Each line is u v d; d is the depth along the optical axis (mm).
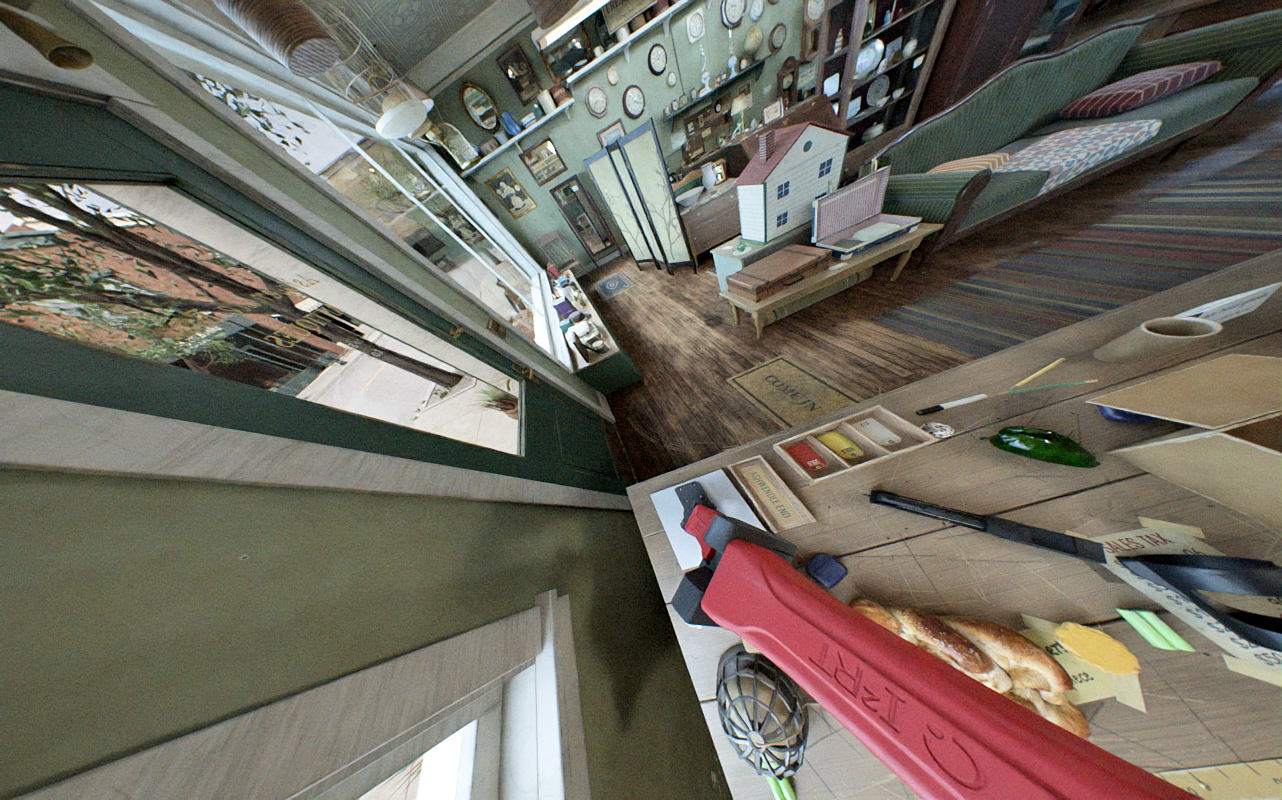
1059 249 1526
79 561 235
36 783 182
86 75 472
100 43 550
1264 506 315
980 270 1652
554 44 2869
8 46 406
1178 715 275
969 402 520
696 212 2786
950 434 494
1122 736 279
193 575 275
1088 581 346
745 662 415
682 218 2799
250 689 263
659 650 818
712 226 2958
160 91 596
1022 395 500
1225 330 446
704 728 767
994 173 1573
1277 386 317
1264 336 424
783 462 597
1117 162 1482
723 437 1623
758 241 1879
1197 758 260
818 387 1573
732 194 2729
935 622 342
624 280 4047
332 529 383
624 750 534
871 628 120
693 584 177
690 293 2958
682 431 1777
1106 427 429
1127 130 1379
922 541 430
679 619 491
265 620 293
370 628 353
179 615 257
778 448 577
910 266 1905
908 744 87
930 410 534
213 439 332
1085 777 68
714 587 168
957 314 1521
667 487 671
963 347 1389
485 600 494
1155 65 1457
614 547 971
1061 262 1472
